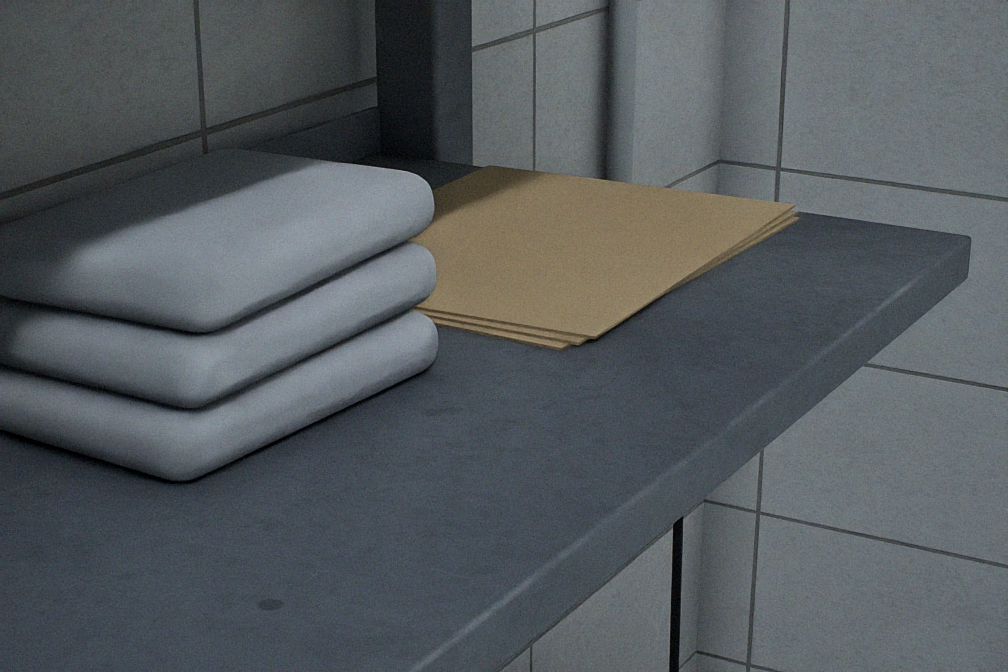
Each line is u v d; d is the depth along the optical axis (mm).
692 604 1506
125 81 802
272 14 881
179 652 460
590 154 1191
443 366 649
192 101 843
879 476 1397
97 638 466
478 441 586
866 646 1454
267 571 501
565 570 514
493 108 1075
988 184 1277
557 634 1296
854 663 1465
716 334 680
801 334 681
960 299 1316
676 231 793
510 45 1077
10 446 581
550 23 1112
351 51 942
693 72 1301
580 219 810
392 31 909
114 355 545
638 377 639
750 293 725
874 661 1455
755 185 1363
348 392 599
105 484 554
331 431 594
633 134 1193
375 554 511
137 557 509
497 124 1083
